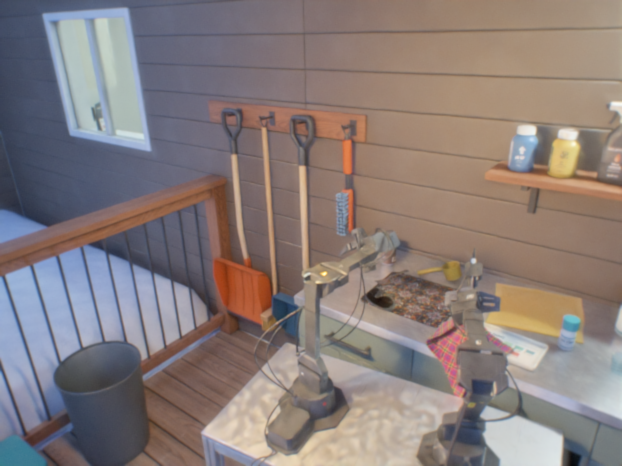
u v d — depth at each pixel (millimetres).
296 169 2444
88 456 2217
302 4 2098
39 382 2213
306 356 1388
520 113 1715
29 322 2641
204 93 2660
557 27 1558
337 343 1791
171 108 2874
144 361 2694
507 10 1628
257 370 2840
